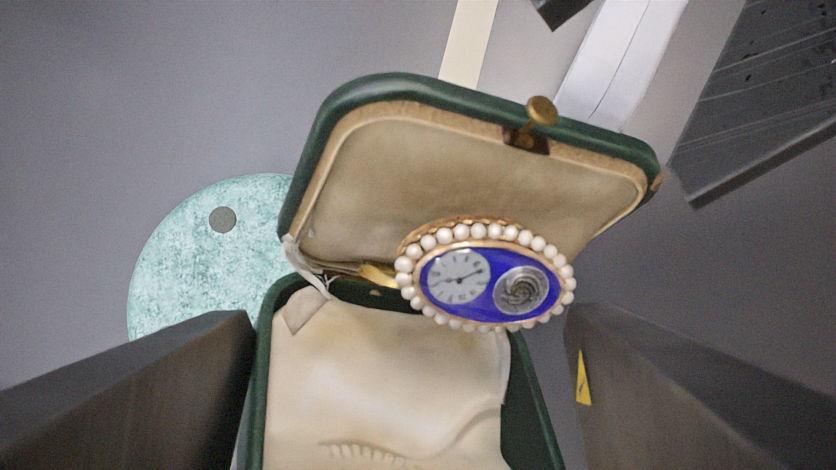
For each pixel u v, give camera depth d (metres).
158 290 0.249
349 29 0.297
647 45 0.207
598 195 0.098
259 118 0.291
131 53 0.298
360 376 0.124
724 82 0.115
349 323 0.126
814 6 0.109
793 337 0.270
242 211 0.254
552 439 0.117
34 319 0.279
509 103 0.085
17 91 0.297
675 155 0.115
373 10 0.298
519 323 0.105
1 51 0.300
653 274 0.275
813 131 0.100
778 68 0.108
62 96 0.296
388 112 0.081
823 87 0.101
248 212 0.254
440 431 0.127
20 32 0.301
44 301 0.281
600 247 0.278
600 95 0.209
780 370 0.268
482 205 0.099
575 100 0.215
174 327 0.092
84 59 0.298
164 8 0.301
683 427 0.056
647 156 0.092
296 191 0.101
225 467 0.094
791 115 0.103
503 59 0.293
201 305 0.248
